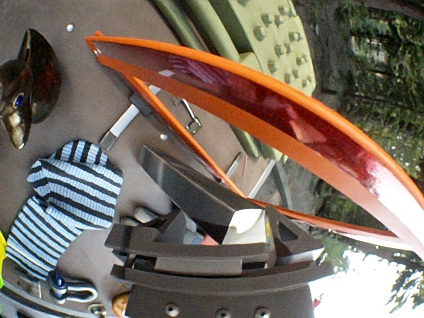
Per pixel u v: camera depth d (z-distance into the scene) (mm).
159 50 68
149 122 218
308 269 51
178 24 173
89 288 169
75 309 151
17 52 55
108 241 72
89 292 182
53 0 56
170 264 65
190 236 292
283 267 61
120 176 195
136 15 150
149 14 161
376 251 4826
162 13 172
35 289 77
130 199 224
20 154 98
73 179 148
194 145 215
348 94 2163
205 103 90
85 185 163
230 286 52
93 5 104
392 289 2800
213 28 158
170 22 175
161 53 70
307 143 64
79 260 171
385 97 1504
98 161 177
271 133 76
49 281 110
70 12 87
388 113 1829
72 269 160
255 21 185
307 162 75
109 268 213
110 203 193
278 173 1830
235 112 80
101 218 170
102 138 174
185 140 221
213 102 85
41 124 115
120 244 71
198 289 52
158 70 87
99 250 198
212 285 53
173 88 97
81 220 143
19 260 77
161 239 84
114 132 182
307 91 368
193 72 71
